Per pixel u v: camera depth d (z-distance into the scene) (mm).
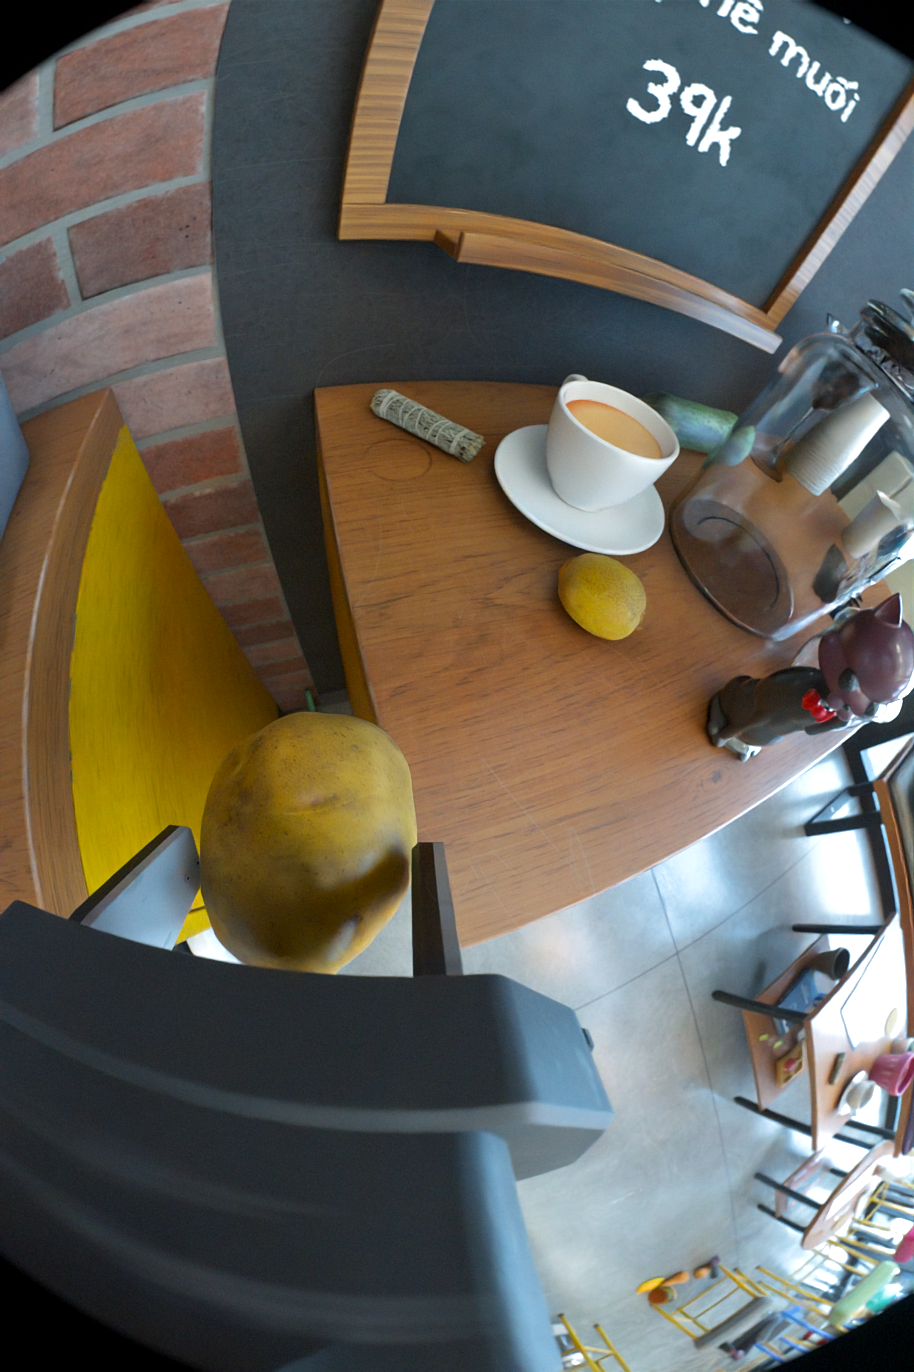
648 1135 727
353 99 80
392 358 303
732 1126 746
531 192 169
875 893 1206
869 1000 602
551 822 213
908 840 810
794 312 289
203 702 410
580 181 161
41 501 158
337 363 289
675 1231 504
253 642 669
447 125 110
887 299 234
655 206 180
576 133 120
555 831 212
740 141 100
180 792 293
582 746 233
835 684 161
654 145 123
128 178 69
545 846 208
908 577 564
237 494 382
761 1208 505
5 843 100
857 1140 485
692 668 272
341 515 255
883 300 237
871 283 218
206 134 69
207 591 505
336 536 250
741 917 1064
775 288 251
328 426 285
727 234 198
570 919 978
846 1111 444
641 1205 584
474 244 166
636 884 1046
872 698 150
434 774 210
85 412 189
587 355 346
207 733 402
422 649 233
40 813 118
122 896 67
